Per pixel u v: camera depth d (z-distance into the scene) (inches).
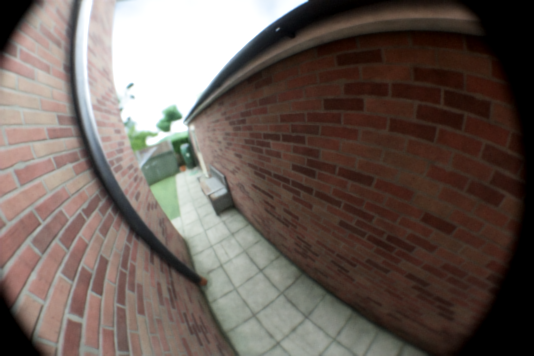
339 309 28.28
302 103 24.54
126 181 33.06
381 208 16.79
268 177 48.45
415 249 9.55
